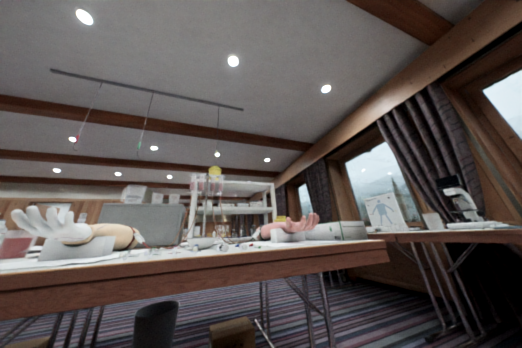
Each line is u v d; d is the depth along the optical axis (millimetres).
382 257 519
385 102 2134
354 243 501
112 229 571
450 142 1597
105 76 2014
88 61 1839
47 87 2111
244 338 1089
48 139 3128
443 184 1308
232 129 3138
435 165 1626
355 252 493
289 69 2055
